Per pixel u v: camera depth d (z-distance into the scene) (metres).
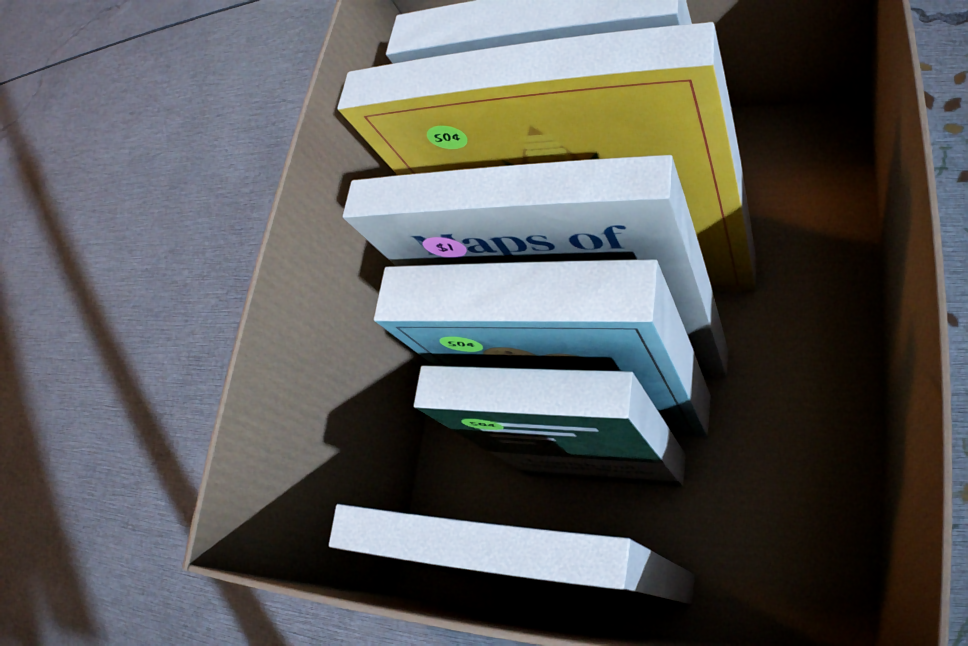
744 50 0.504
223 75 0.849
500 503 0.530
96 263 0.820
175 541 0.636
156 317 0.744
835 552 0.433
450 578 0.524
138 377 0.725
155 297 0.756
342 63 0.464
